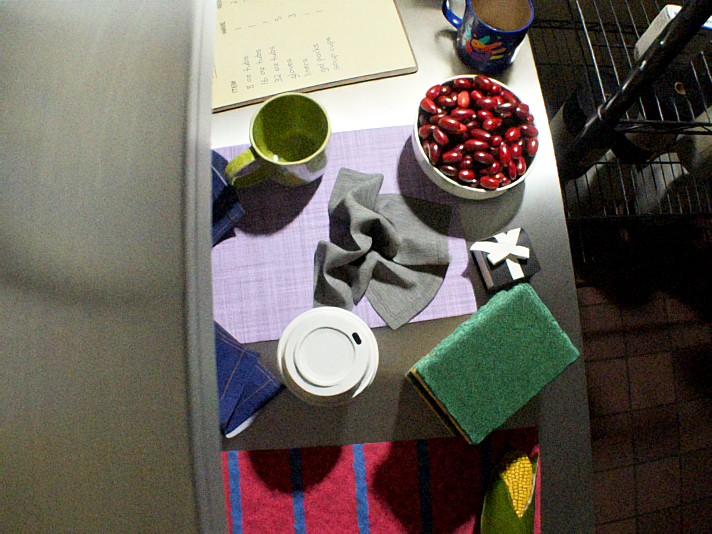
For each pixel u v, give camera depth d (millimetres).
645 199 1435
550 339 547
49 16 173
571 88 1503
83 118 164
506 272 659
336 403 558
